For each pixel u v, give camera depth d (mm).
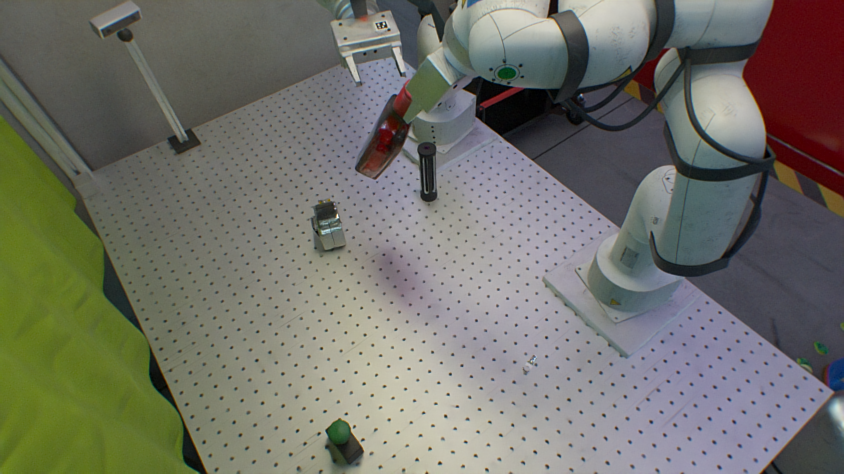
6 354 468
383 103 1309
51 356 550
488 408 826
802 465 1290
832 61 1967
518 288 960
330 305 953
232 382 869
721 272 1881
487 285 967
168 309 961
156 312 958
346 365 880
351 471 776
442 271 990
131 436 596
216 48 1354
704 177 527
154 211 1112
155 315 954
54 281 689
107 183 1169
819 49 1980
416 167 1165
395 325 922
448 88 573
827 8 1897
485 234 1041
